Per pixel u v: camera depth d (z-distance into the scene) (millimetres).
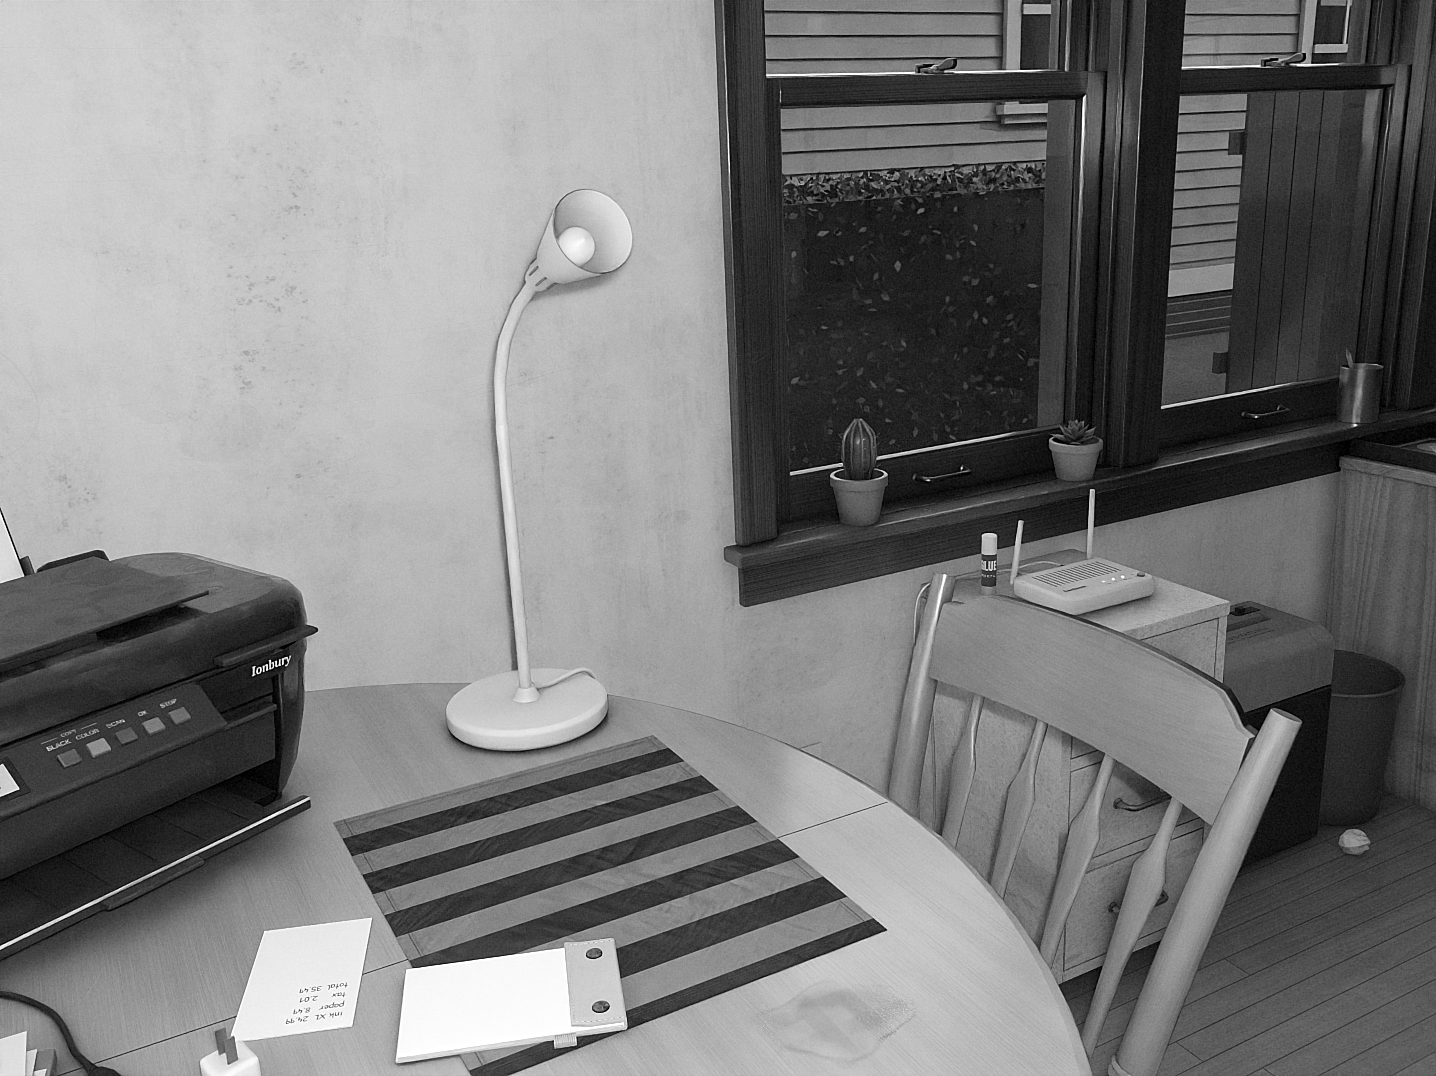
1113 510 2299
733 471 1912
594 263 1080
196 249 1498
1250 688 2229
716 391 1873
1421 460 2432
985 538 2024
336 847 1112
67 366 1462
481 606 1773
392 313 1623
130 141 1441
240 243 1519
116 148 1436
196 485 1558
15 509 1471
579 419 1779
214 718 1049
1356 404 2537
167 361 1511
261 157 1509
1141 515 2336
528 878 1049
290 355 1575
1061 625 1276
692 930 970
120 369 1489
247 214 1516
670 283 1798
